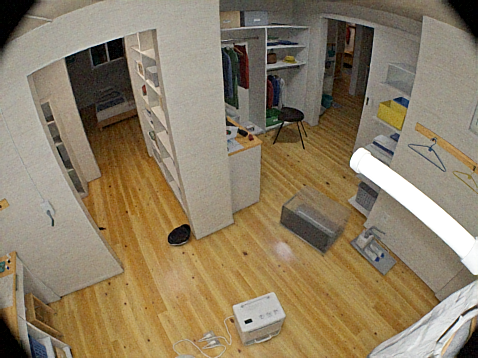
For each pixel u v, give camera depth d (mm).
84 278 1960
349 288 2023
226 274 2225
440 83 1255
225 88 3288
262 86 3621
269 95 3714
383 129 2987
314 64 3647
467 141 1213
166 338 1716
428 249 1821
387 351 522
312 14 3131
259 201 2940
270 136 4048
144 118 3295
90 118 5170
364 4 1877
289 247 2435
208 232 2565
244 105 4144
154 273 2217
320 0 2762
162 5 1137
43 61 917
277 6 3256
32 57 853
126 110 4625
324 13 2880
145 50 2029
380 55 2505
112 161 3680
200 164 2022
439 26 1015
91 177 3298
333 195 2974
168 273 2224
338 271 2178
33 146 1143
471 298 281
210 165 2086
